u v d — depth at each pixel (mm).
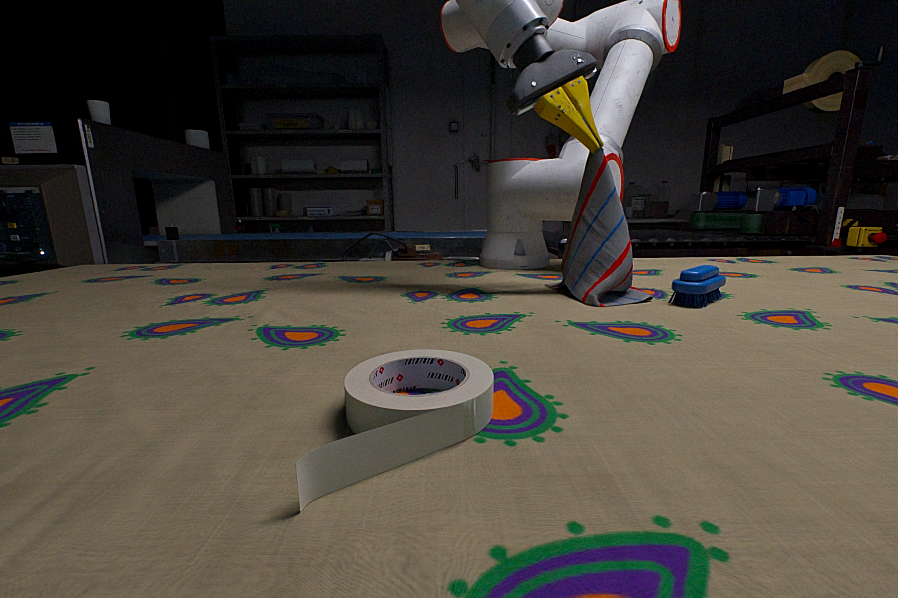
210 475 188
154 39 3454
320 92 3426
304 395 269
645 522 158
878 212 1709
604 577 134
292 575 136
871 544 146
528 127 3718
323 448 172
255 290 623
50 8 3392
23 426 233
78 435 223
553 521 159
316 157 3621
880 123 3726
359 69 3470
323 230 3759
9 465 197
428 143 3601
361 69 3470
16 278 760
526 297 555
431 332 402
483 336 388
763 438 214
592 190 537
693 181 3828
